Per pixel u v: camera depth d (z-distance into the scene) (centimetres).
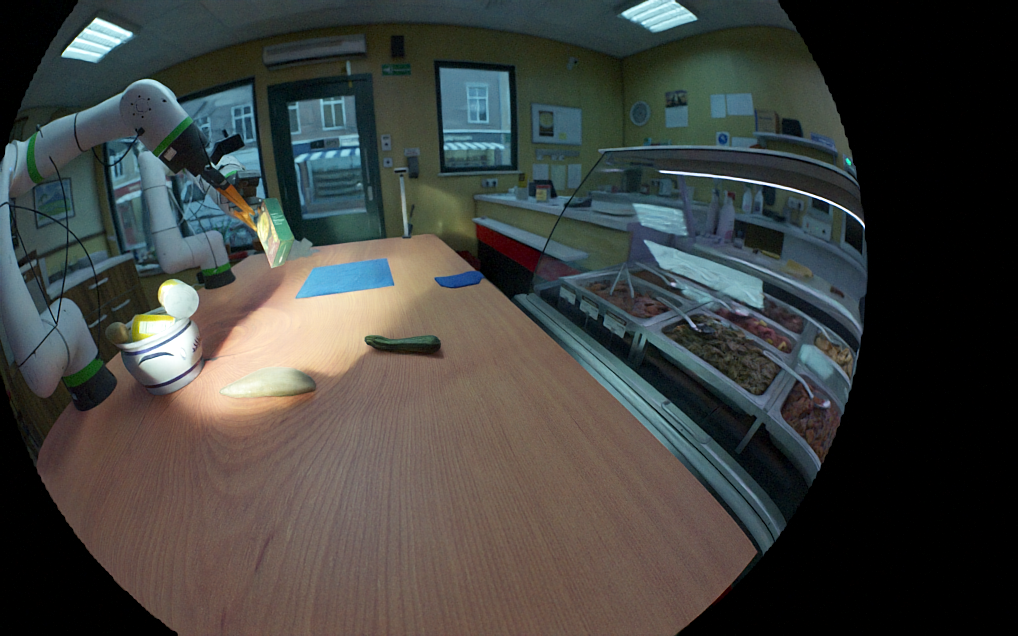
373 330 66.6
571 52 247.7
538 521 23.0
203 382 46.7
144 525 15.6
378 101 236.6
